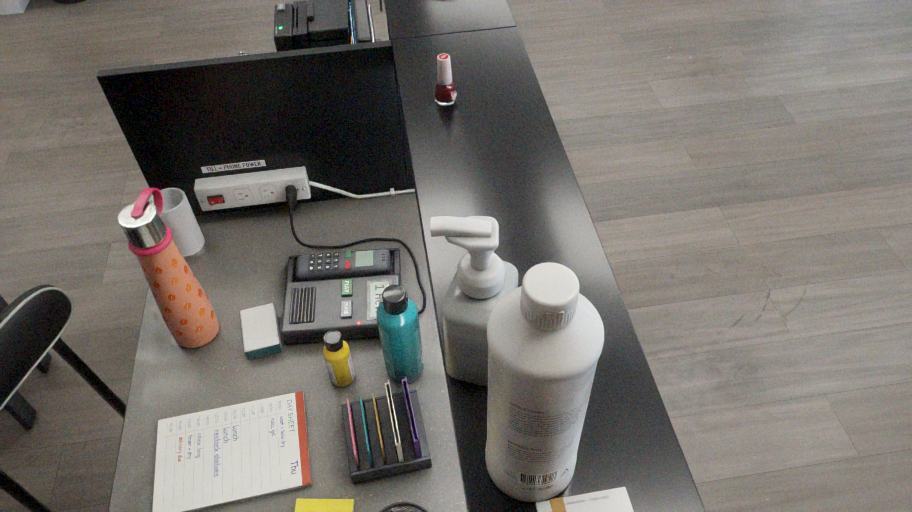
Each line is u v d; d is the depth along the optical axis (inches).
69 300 41.45
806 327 79.20
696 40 117.80
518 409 20.07
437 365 42.79
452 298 25.11
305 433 39.71
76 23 126.35
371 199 52.48
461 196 34.84
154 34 123.27
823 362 76.14
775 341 78.07
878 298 81.61
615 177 96.22
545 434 20.81
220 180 49.05
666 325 79.85
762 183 94.73
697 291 82.94
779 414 72.21
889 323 79.27
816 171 96.02
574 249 32.35
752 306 81.31
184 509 37.00
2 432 73.06
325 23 59.06
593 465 25.46
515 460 22.49
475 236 23.14
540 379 18.47
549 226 33.34
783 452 69.49
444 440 39.53
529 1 127.47
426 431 39.92
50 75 115.75
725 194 93.52
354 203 52.25
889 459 68.74
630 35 119.30
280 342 43.55
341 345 39.54
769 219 90.32
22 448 71.81
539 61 114.90
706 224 90.02
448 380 27.95
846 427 71.08
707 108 105.70
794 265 85.19
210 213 51.91
